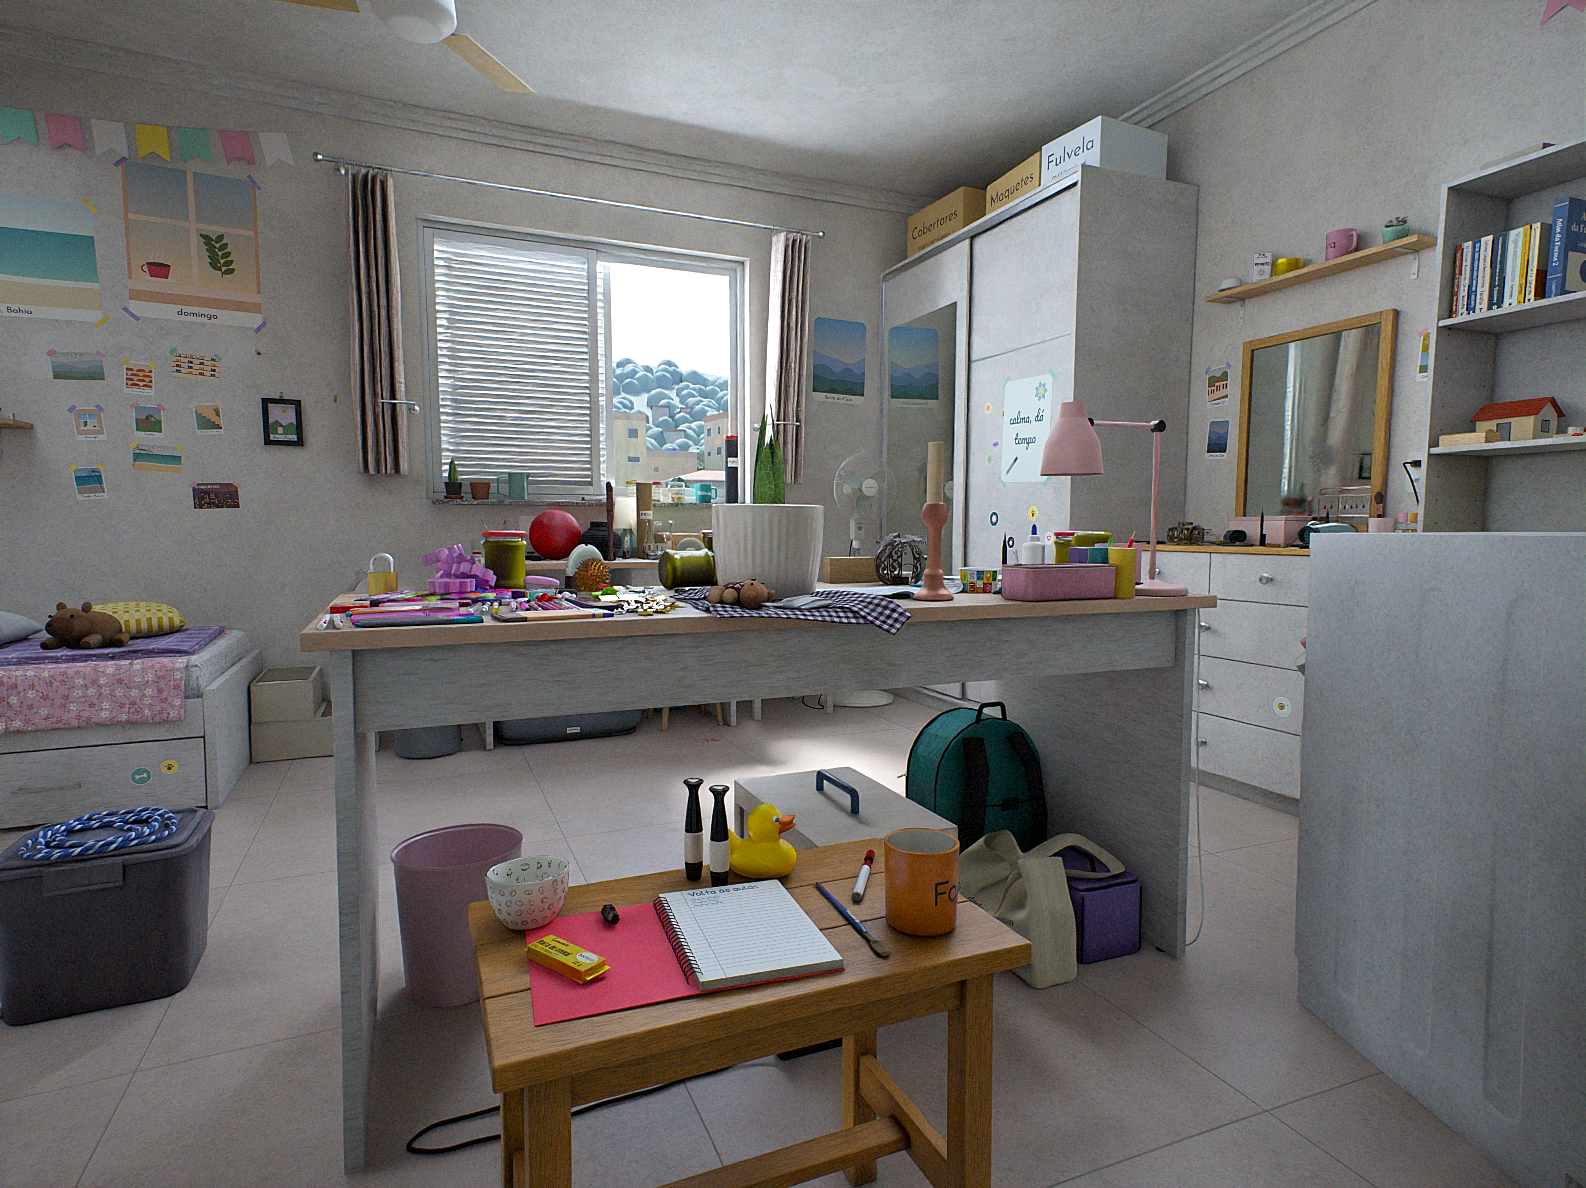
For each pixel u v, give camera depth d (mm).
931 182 4432
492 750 3491
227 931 1957
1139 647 1751
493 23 3070
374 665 1207
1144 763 1873
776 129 3848
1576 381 2379
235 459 3562
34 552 3341
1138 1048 1518
